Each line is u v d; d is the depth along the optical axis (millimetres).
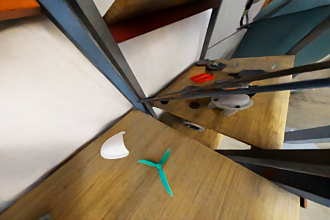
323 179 101
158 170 200
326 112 853
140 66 347
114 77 232
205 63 595
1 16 105
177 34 403
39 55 163
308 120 848
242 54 778
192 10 316
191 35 490
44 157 267
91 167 260
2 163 206
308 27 482
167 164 208
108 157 264
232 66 499
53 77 191
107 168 244
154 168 210
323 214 506
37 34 152
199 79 488
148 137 279
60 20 126
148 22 224
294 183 119
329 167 106
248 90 69
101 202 191
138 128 320
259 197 138
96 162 267
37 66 168
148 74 406
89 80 244
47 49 166
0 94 155
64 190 234
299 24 490
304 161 125
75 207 199
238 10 842
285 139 731
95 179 231
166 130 278
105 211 179
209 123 286
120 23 183
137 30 215
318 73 1195
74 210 195
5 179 226
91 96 272
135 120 357
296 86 51
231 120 272
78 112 269
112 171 234
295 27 504
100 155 282
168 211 154
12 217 222
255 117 257
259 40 641
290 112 945
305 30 493
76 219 183
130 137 300
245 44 734
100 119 344
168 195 169
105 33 171
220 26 728
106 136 338
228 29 936
